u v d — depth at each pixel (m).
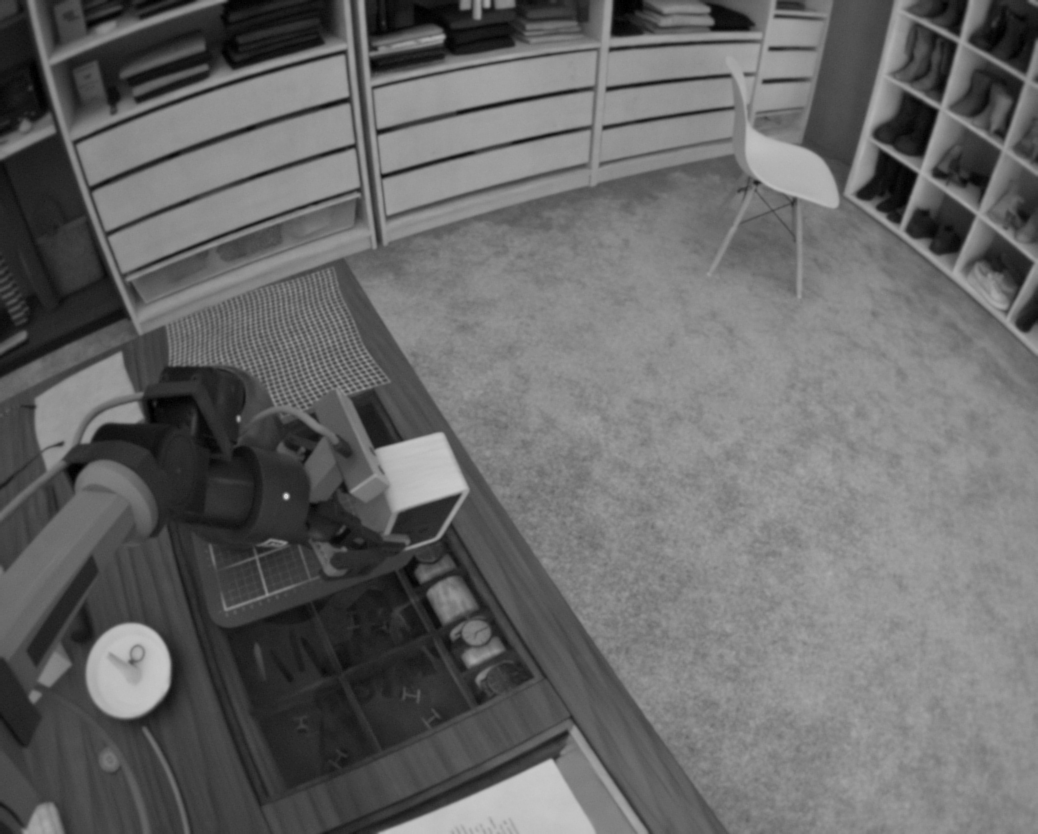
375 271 2.468
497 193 2.686
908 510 1.790
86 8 1.519
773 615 1.589
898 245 2.749
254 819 0.500
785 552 1.710
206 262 2.366
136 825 0.476
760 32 2.688
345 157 2.224
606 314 2.320
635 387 2.096
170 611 0.635
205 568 0.670
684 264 2.531
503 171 2.625
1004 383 2.168
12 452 0.764
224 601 0.646
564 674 0.612
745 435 1.976
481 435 1.962
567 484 1.854
